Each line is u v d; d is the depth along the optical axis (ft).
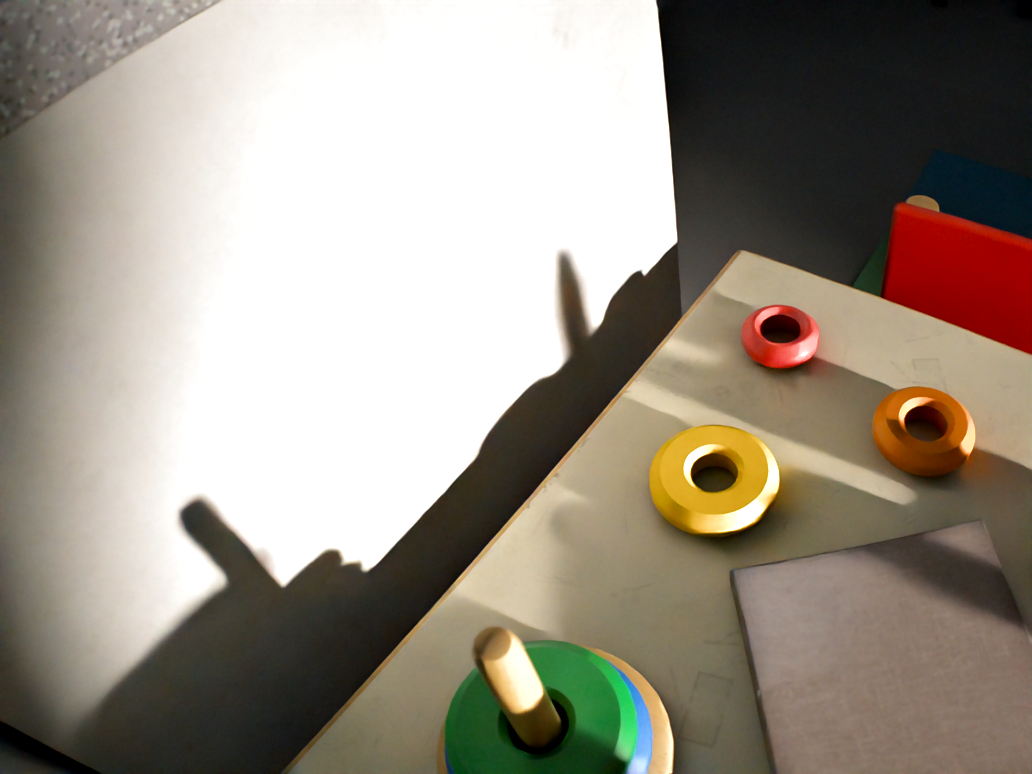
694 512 1.492
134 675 1.226
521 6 1.370
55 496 1.004
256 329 1.194
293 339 1.262
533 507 1.654
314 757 1.351
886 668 1.208
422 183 1.357
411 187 1.340
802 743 1.156
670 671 1.357
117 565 1.130
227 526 1.290
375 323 1.398
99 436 1.034
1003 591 1.243
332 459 1.440
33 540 0.994
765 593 1.352
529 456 2.006
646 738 1.173
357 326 1.366
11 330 0.876
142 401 1.073
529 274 1.710
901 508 1.478
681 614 1.429
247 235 1.116
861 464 1.567
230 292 1.130
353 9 1.099
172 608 1.250
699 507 1.496
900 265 2.015
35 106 0.798
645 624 1.429
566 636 1.442
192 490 1.204
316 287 1.260
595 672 1.180
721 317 1.925
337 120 1.163
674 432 1.718
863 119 5.442
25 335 0.894
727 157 5.368
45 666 1.070
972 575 1.280
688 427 1.719
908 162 5.006
